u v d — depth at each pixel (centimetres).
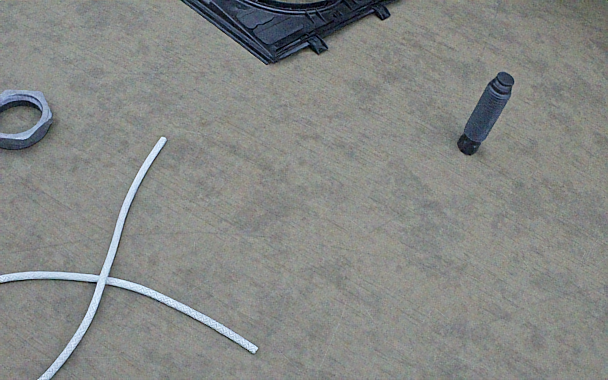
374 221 46.4
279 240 44.6
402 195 48.0
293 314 41.7
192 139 48.4
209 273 42.5
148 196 45.2
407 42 58.1
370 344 41.2
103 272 40.6
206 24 55.9
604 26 66.2
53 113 48.3
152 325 40.1
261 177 47.3
